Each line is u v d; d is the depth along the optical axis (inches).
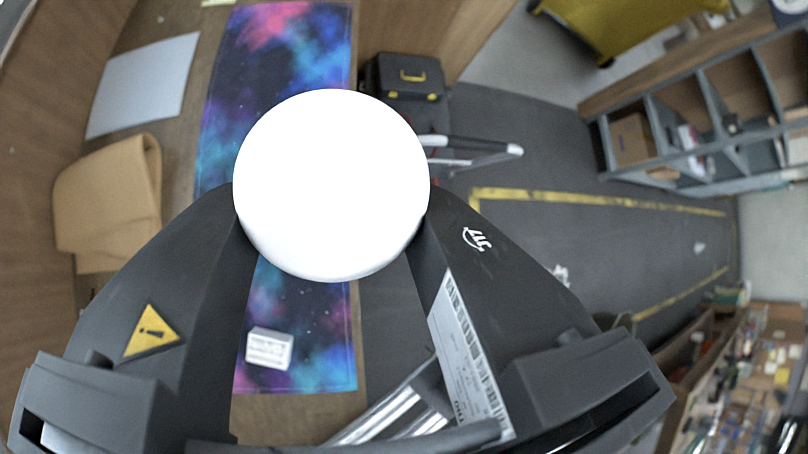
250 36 15.10
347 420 15.53
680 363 58.05
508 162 53.11
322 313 15.62
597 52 60.94
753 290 95.20
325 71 16.36
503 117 53.64
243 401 14.01
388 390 44.95
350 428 15.08
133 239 12.37
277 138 2.80
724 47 18.20
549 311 2.29
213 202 2.79
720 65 22.78
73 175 9.36
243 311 2.77
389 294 45.99
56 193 8.63
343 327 15.86
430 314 3.04
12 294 4.64
